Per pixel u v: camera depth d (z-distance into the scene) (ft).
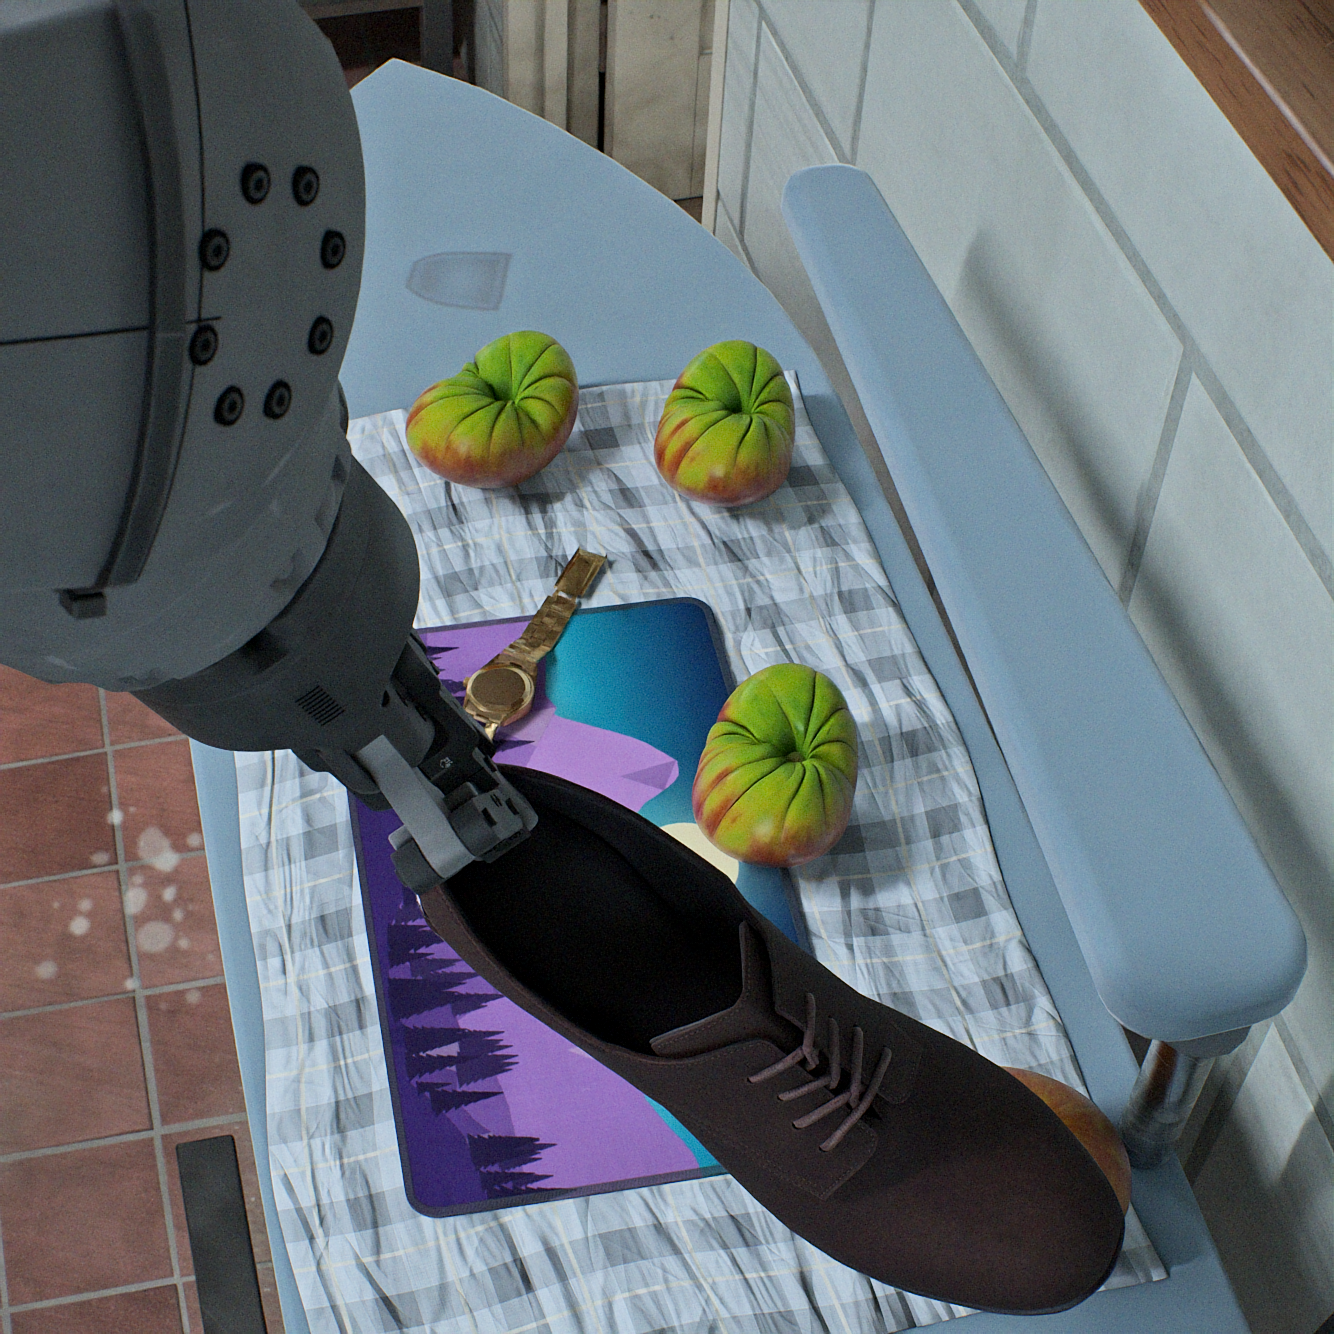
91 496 1.026
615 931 2.170
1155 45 3.216
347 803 3.512
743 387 3.912
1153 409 3.470
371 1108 3.149
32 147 0.933
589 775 3.558
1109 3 3.342
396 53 10.293
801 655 3.763
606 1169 3.090
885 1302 2.980
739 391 3.916
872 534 3.967
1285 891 3.293
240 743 1.639
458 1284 2.973
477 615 3.791
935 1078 2.087
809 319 5.301
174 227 0.981
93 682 1.445
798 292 5.353
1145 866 2.822
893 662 3.759
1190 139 3.166
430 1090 3.162
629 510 3.976
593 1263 3.004
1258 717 3.293
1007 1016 3.299
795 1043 1.950
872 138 4.589
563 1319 2.945
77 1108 6.502
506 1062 3.199
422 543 3.899
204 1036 6.703
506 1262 2.999
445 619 3.782
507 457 3.841
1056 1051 3.261
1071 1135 2.124
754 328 4.333
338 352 1.200
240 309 1.062
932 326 3.517
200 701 1.567
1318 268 2.870
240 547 1.376
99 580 1.085
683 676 3.706
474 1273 2.985
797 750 3.407
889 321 3.520
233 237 1.045
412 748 1.696
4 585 1.031
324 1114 3.136
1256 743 3.314
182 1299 6.119
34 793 7.284
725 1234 3.043
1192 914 2.775
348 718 1.645
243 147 1.047
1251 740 3.330
